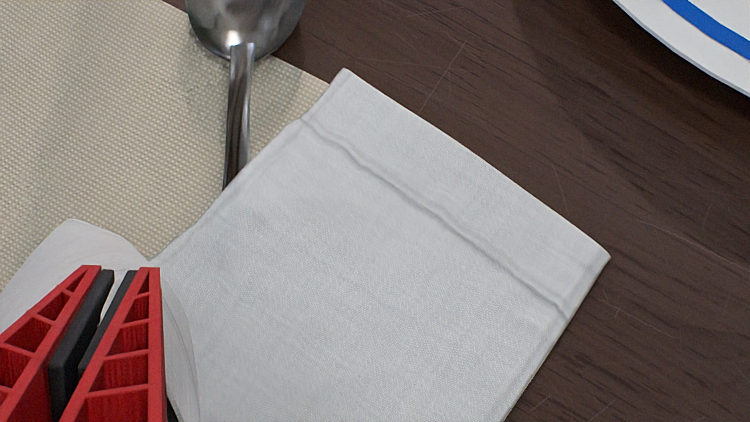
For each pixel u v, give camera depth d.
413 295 0.318
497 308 0.315
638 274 0.319
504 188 0.328
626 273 0.319
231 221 0.316
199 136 0.343
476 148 0.336
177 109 0.347
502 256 0.320
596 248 0.320
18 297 0.272
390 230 0.325
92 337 0.154
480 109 0.341
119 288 0.161
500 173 0.330
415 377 0.310
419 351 0.312
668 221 0.324
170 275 0.316
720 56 0.322
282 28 0.348
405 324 0.315
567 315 0.314
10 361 0.139
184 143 0.343
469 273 0.319
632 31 0.348
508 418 0.306
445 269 0.320
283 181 0.323
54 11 0.364
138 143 0.344
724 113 0.335
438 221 0.325
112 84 0.352
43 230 0.336
